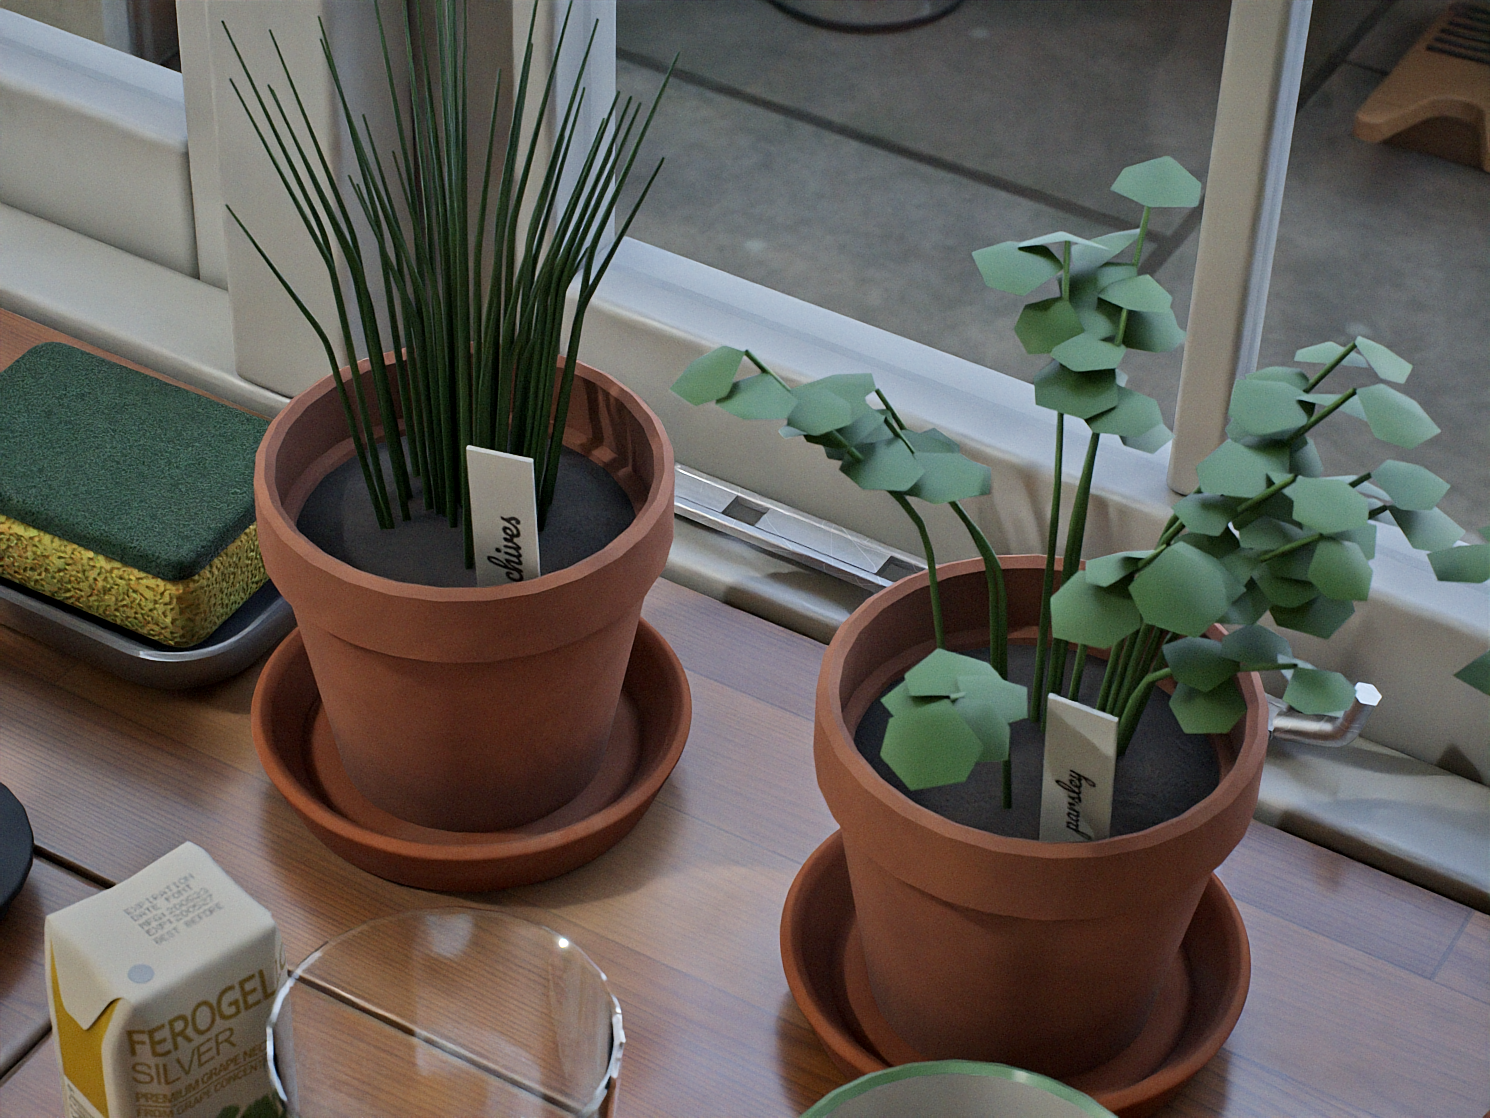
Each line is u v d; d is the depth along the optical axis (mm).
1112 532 934
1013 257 763
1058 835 762
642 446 867
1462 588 900
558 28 943
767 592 962
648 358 991
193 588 907
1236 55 838
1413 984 859
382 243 807
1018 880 753
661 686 911
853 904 864
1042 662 794
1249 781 768
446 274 820
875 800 762
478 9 950
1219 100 849
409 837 878
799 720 928
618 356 997
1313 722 903
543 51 946
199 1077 726
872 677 820
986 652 829
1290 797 903
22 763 907
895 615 816
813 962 838
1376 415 713
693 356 981
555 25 941
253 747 914
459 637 816
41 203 1096
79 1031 723
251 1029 729
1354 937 871
